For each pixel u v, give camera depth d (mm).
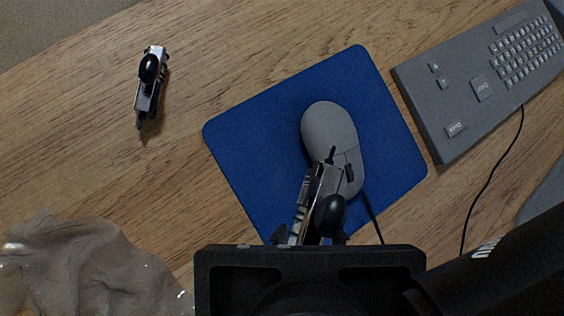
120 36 380
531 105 574
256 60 426
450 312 68
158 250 373
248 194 405
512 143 543
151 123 384
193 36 406
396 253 156
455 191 499
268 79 429
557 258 66
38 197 339
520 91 538
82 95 363
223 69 413
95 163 361
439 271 83
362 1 481
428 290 76
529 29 567
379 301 168
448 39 506
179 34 401
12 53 965
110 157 367
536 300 59
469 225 503
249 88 421
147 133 381
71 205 349
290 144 425
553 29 594
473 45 520
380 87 470
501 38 539
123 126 374
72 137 356
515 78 533
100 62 371
